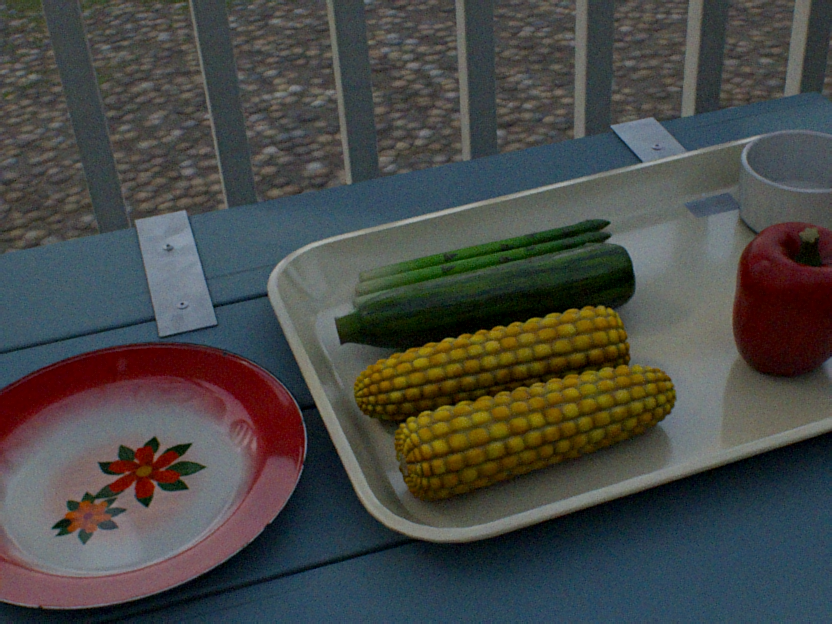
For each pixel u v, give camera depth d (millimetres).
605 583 650
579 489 704
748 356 767
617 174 931
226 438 754
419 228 892
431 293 791
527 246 896
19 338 853
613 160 1007
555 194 919
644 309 838
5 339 853
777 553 661
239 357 784
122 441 758
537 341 743
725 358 792
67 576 655
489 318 795
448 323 791
